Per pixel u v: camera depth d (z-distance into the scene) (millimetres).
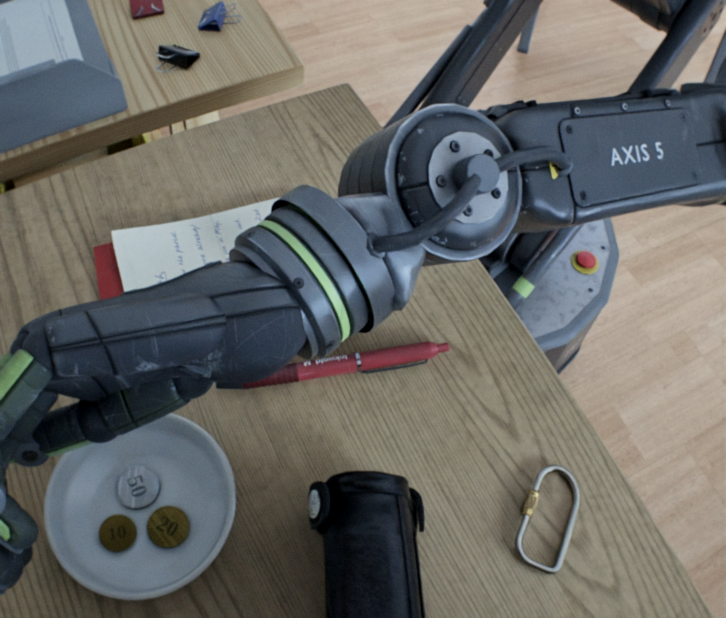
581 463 371
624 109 316
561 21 1867
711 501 1107
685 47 867
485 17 993
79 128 533
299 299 249
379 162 271
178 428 355
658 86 889
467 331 416
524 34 1728
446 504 357
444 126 267
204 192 470
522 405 389
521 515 354
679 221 1458
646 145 320
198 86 563
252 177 479
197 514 344
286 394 389
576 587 333
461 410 387
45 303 417
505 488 362
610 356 1263
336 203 257
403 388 393
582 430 382
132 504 344
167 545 333
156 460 359
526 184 292
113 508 344
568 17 1882
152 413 275
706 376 1244
